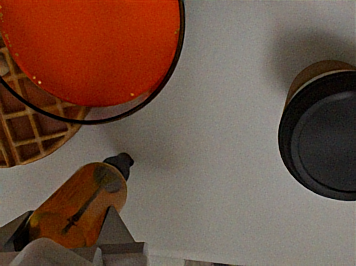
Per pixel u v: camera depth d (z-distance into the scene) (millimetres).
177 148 376
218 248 395
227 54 350
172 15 218
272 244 387
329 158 252
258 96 355
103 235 260
